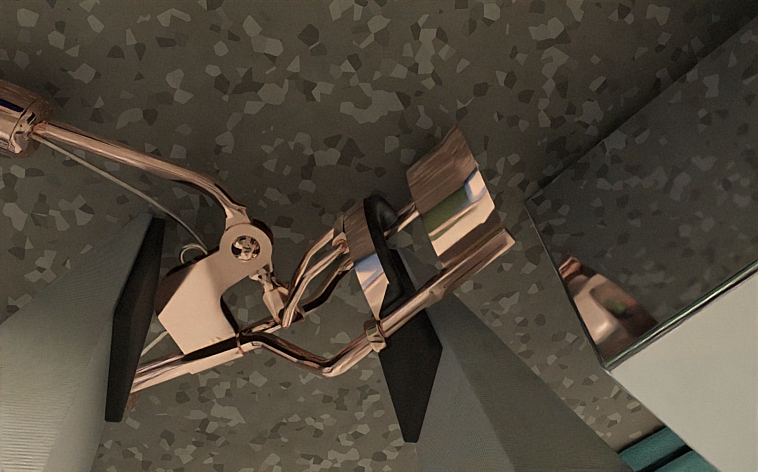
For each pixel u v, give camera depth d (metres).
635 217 0.097
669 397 0.089
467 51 0.107
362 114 0.109
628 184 0.103
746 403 0.090
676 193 0.094
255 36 0.101
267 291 0.104
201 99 0.104
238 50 0.102
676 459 0.148
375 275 0.091
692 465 0.148
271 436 0.136
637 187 0.101
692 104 0.103
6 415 0.057
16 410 0.058
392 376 0.103
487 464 0.071
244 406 0.132
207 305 0.104
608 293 0.092
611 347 0.086
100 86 0.101
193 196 0.111
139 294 0.085
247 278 0.119
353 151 0.112
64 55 0.098
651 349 0.084
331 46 0.103
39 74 0.099
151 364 0.110
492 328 0.132
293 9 0.100
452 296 0.102
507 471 0.066
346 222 0.099
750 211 0.084
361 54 0.105
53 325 0.072
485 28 0.106
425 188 0.092
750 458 0.096
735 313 0.082
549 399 0.078
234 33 0.100
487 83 0.110
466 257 0.086
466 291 0.127
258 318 0.123
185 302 0.103
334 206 0.116
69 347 0.069
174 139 0.106
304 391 0.132
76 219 0.110
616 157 0.109
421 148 0.113
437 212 0.090
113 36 0.098
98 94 0.101
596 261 0.098
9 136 0.089
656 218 0.094
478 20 0.105
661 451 0.151
